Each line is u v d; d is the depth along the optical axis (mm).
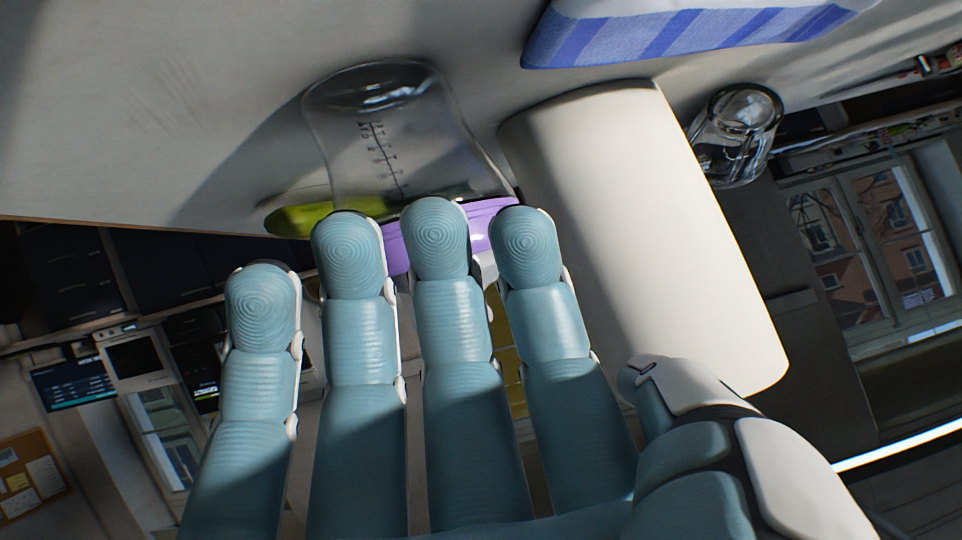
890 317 2934
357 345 102
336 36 172
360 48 186
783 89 485
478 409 97
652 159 309
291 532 2873
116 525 2916
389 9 163
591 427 89
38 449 2787
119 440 3136
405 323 2824
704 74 353
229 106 203
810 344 2680
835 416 2659
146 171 248
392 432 93
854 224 2963
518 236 100
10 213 242
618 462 82
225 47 157
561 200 326
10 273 2999
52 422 2958
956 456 2568
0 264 2864
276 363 90
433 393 104
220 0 132
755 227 2716
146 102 177
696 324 302
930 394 2655
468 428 93
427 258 106
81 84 150
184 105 189
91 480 2932
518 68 251
